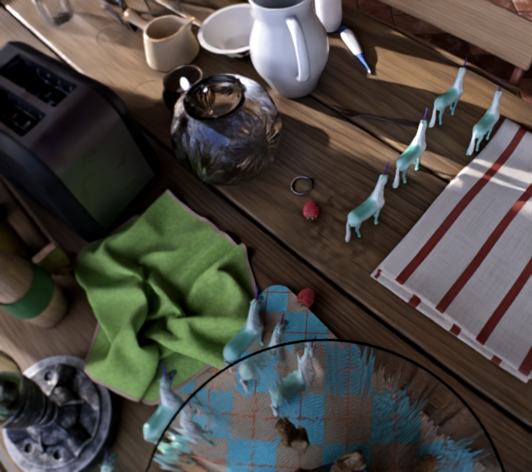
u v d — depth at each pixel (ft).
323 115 2.495
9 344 1.804
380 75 2.657
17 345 1.804
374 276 2.026
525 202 2.226
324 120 2.477
